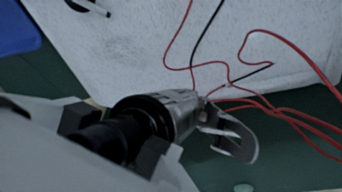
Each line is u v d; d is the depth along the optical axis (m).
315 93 0.490
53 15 0.374
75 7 0.349
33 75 0.528
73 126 0.084
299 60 0.394
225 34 0.372
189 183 0.065
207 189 0.913
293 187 0.832
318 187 0.814
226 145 0.135
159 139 0.090
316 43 0.368
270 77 0.428
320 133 0.204
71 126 0.084
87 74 0.464
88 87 0.485
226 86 0.456
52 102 0.082
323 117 0.543
